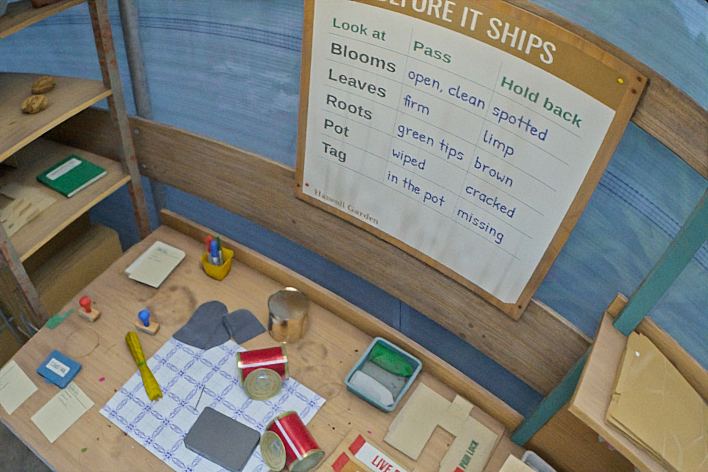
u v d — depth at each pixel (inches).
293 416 43.73
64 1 26.70
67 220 47.70
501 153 26.27
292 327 47.90
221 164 45.12
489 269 35.54
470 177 29.68
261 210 47.87
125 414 47.32
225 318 50.13
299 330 48.85
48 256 62.10
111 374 49.11
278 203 45.50
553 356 38.13
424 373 49.28
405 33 22.23
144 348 50.23
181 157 47.44
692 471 23.48
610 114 18.07
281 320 47.03
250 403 47.73
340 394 48.25
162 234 56.72
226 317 49.59
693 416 25.01
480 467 45.20
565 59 16.99
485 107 23.96
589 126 19.90
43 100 36.82
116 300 52.75
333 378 48.91
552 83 19.14
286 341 50.02
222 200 50.07
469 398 47.81
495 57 20.11
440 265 38.86
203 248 55.63
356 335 50.88
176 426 46.83
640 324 27.10
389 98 27.93
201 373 48.96
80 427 46.93
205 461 45.55
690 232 18.37
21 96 40.13
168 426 46.84
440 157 29.87
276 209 46.42
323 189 39.91
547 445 43.41
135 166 50.04
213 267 51.55
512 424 46.08
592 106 18.54
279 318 46.87
